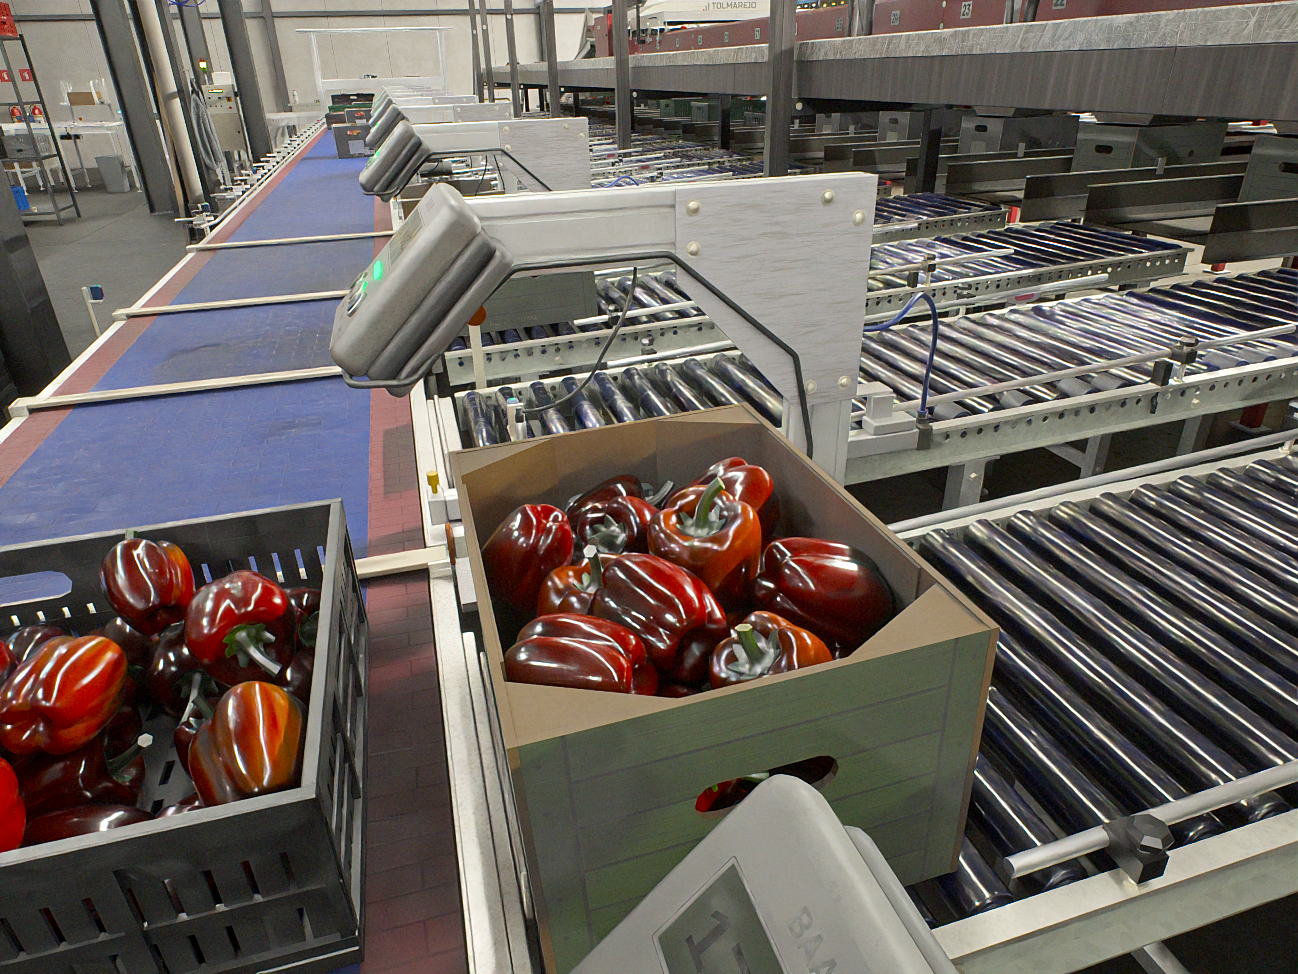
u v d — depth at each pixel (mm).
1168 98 1599
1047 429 1389
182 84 7753
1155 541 986
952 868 597
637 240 896
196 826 471
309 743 523
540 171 2251
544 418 1435
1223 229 2246
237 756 504
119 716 688
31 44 14928
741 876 354
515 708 462
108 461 1328
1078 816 644
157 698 730
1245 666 772
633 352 1929
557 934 510
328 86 11431
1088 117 6629
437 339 812
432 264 777
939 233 2851
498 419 1603
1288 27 1369
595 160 5304
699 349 1635
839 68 2717
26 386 4219
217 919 511
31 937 482
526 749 438
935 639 491
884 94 2497
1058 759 686
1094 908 577
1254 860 609
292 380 1660
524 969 560
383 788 703
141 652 761
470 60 16935
